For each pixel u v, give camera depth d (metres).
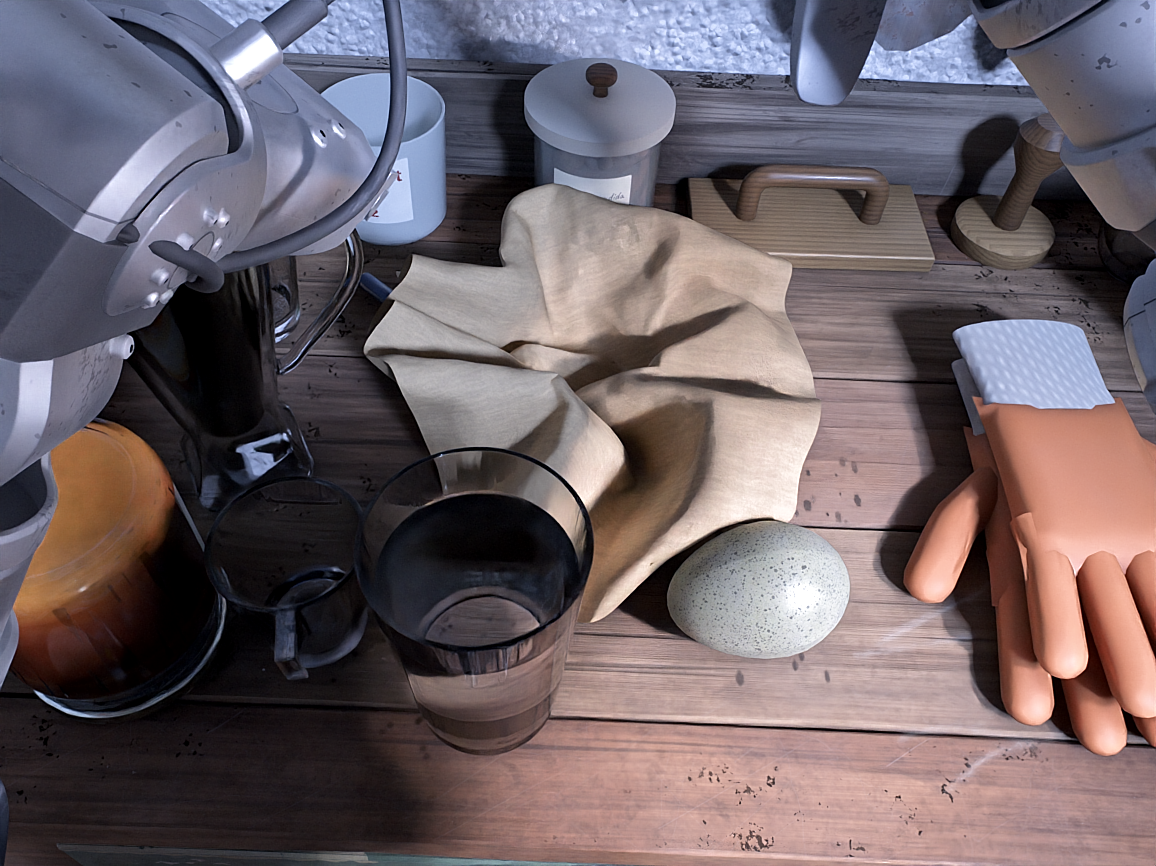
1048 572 0.416
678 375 0.486
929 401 0.529
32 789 0.384
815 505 0.483
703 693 0.418
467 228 0.610
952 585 0.439
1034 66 0.213
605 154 0.521
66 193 0.159
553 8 0.633
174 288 0.217
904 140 0.612
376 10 0.638
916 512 0.482
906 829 0.385
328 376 0.527
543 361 0.512
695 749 0.402
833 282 0.588
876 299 0.580
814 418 0.429
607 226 0.525
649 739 0.404
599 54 0.657
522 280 0.495
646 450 0.476
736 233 0.596
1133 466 0.448
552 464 0.418
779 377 0.486
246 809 0.381
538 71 0.590
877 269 0.594
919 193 0.643
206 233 0.187
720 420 0.426
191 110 0.172
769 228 0.600
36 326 0.167
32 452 0.184
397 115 0.225
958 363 0.528
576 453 0.426
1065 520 0.428
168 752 0.395
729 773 0.396
